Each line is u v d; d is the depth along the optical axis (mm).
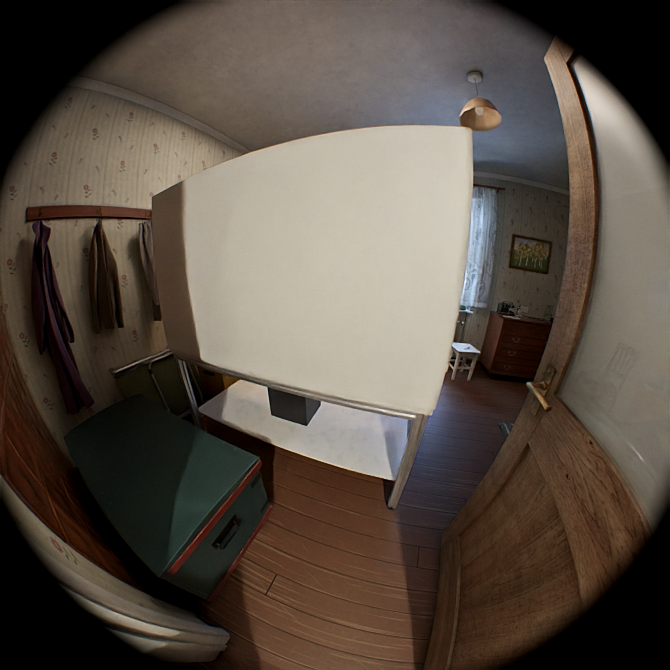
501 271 2397
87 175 666
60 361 706
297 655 293
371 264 633
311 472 1237
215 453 742
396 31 492
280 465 1272
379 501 1045
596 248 268
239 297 841
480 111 788
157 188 1197
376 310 673
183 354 1132
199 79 753
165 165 1182
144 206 1149
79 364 887
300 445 1186
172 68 561
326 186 597
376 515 961
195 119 1195
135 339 1299
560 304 400
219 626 350
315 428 1335
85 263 852
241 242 758
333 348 768
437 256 563
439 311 609
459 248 535
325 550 774
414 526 881
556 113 673
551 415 377
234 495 613
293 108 1288
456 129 420
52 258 629
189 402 1310
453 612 349
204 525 470
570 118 206
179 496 521
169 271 957
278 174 628
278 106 1243
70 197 619
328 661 276
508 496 456
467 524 607
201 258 852
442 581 550
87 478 449
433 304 608
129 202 1028
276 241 710
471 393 2132
